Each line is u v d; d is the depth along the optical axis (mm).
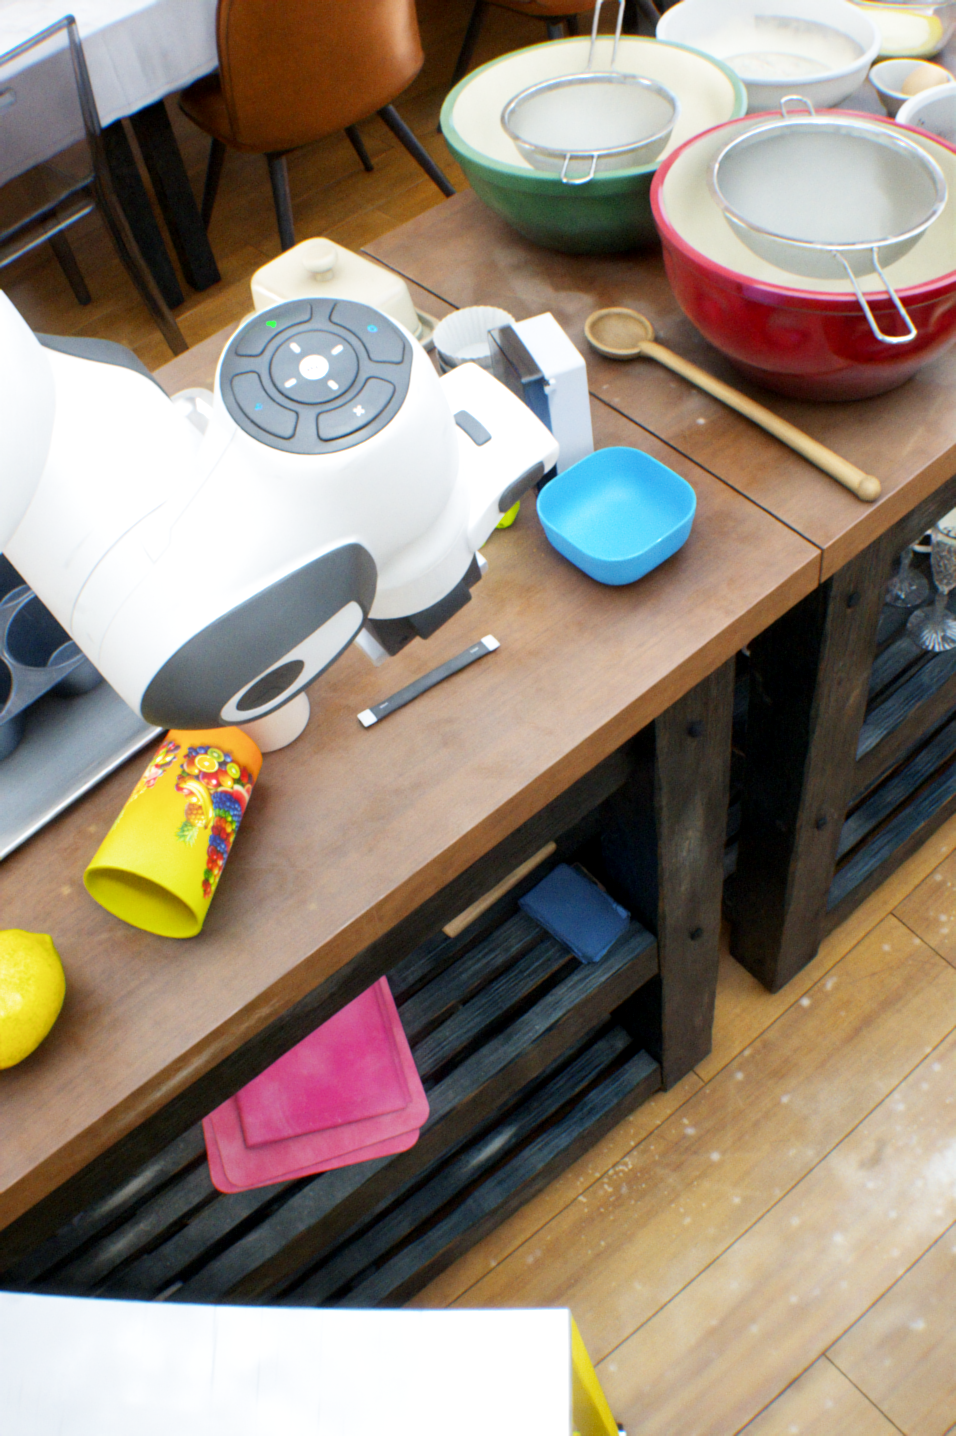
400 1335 656
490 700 901
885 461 975
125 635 486
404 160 3036
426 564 568
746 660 1486
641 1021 1566
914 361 925
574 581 950
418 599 601
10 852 889
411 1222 1546
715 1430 1443
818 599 1085
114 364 519
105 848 791
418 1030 1297
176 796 806
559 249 1151
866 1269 1523
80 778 902
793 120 993
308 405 451
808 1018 1720
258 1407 643
